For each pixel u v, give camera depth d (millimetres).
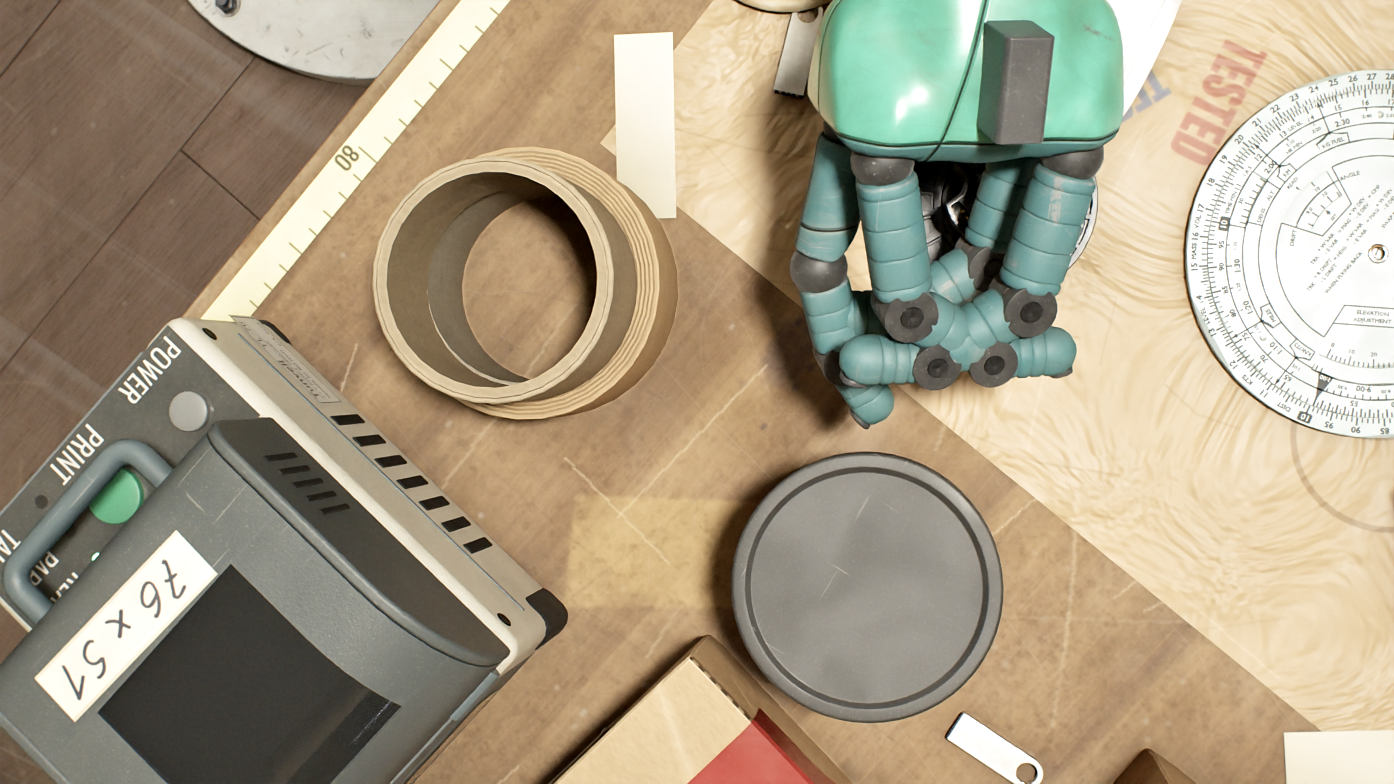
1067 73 482
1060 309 645
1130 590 643
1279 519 634
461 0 677
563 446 673
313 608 531
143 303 1607
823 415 658
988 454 649
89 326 1615
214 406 596
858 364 519
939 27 473
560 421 673
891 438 655
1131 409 642
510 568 652
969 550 568
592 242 573
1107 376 643
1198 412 638
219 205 1596
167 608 538
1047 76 458
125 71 1608
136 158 1607
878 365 519
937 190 607
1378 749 630
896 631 572
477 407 628
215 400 596
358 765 550
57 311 1619
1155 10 576
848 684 574
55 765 544
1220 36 636
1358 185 624
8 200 1625
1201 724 639
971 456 651
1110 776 644
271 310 689
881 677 573
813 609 576
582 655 672
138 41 1606
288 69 1586
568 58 672
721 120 663
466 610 577
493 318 677
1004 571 649
